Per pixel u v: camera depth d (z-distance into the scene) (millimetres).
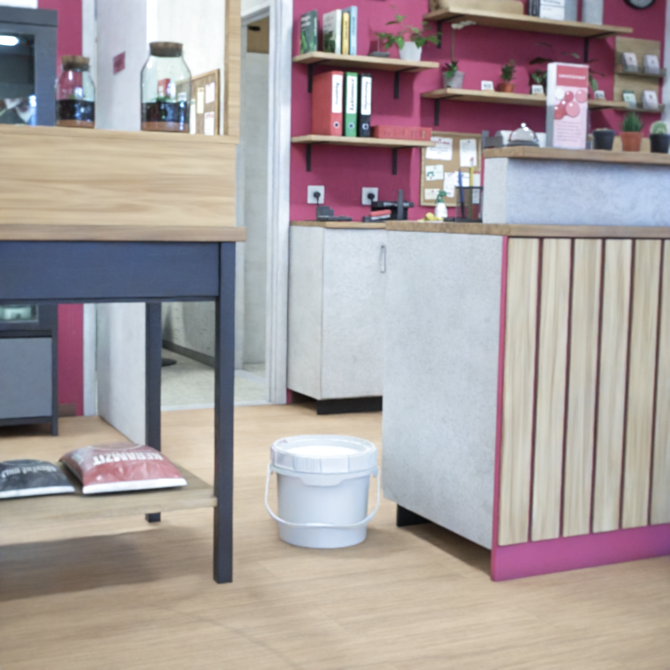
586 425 2940
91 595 2719
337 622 2572
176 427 4859
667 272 3009
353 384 5220
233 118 2694
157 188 2629
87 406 5076
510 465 2845
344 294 5152
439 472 3106
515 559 2897
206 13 6699
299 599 2721
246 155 6810
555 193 2848
